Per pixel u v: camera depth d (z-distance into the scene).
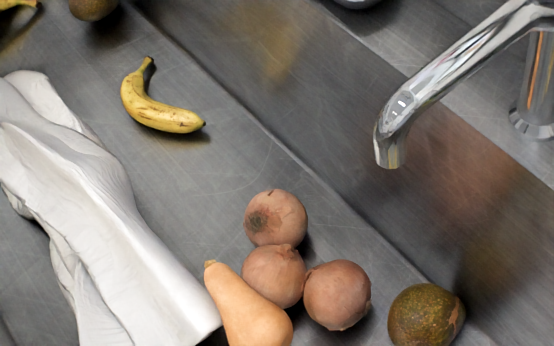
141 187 0.969
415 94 0.438
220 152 0.984
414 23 0.678
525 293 0.672
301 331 0.819
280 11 0.774
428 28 0.672
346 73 0.730
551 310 0.649
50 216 0.873
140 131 1.026
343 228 0.890
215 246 0.900
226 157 0.978
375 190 0.823
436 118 0.639
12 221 0.966
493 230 0.660
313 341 0.810
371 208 0.858
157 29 1.146
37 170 0.891
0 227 0.962
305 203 0.919
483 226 0.671
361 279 0.779
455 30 0.666
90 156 0.891
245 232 0.869
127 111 1.025
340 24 0.690
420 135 0.678
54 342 0.852
